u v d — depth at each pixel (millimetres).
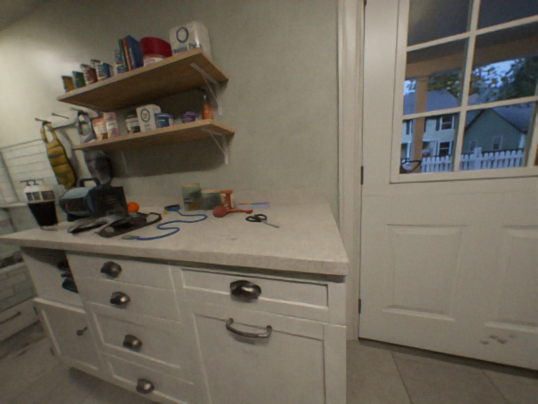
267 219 721
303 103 866
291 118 897
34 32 1276
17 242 770
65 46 1221
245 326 530
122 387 824
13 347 1194
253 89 920
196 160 1111
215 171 1088
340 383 465
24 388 943
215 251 468
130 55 891
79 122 1253
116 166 1323
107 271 617
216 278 523
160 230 697
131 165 1277
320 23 779
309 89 846
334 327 435
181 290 567
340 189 881
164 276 576
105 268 620
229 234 586
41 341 1223
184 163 1141
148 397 774
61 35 1211
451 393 778
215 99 948
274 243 486
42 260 935
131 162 1271
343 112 809
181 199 1186
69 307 826
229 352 575
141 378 772
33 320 1385
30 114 1483
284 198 976
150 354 711
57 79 1309
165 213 944
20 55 1368
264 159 982
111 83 877
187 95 1035
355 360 939
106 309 721
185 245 526
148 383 742
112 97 1023
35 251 913
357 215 894
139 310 656
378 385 827
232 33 892
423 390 796
